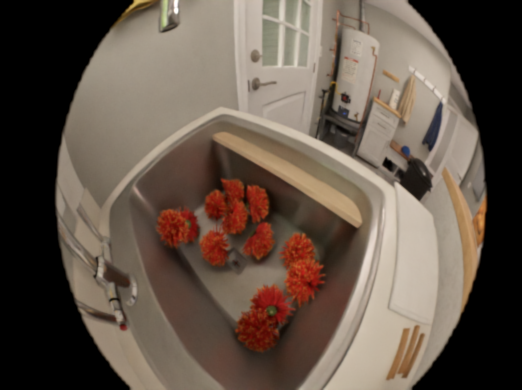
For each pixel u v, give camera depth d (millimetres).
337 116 1618
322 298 227
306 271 291
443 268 89
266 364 169
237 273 409
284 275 390
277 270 399
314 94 1199
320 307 205
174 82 296
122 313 52
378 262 153
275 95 777
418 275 120
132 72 144
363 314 114
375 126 1415
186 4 117
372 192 236
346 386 55
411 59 551
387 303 116
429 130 884
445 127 1013
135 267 132
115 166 222
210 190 532
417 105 921
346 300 138
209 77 396
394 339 76
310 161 299
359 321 110
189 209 470
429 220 180
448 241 99
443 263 95
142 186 275
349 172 267
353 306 124
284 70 714
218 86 451
